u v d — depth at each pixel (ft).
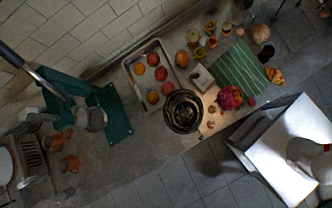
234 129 5.815
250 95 3.024
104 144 3.479
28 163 3.256
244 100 3.038
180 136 3.210
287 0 3.002
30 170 3.233
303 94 3.104
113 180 3.396
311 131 3.038
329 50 2.817
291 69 2.924
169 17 3.168
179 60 3.069
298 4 2.923
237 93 2.717
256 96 3.008
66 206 3.556
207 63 3.208
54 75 2.126
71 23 2.181
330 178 1.883
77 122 2.289
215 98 3.138
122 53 3.319
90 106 2.893
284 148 3.110
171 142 3.234
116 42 3.022
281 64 2.961
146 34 3.276
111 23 2.560
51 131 3.736
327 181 1.913
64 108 2.025
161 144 3.266
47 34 2.123
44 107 3.622
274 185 3.100
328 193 5.125
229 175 5.749
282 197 3.059
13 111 3.123
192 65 3.253
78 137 3.599
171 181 6.092
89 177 3.496
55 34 2.192
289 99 3.465
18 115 3.219
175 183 6.062
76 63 2.943
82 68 3.159
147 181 6.249
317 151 2.367
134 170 3.330
